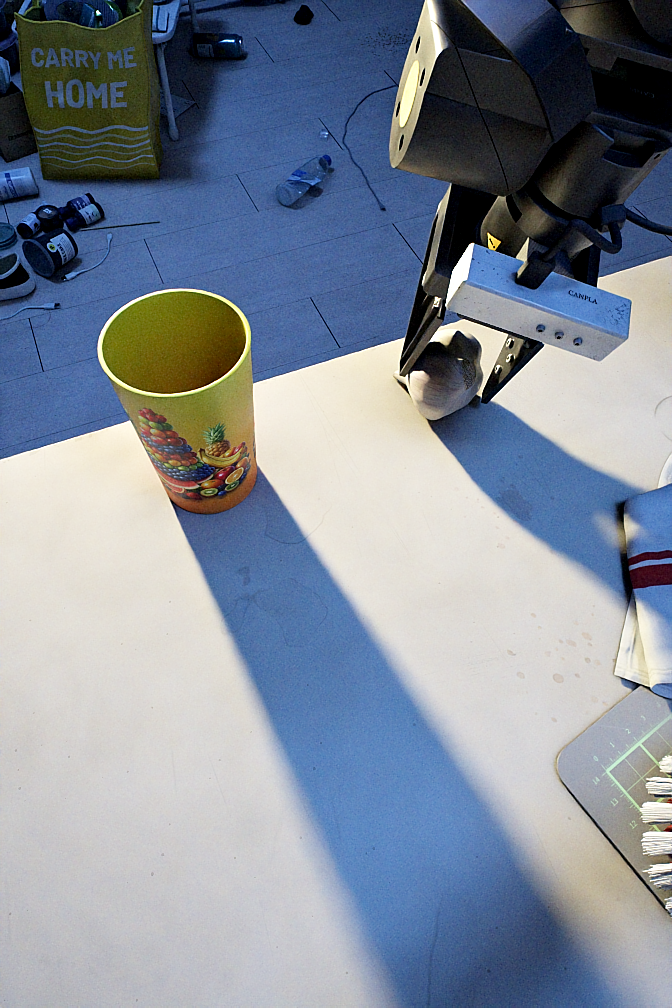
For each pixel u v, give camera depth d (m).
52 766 0.359
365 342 1.537
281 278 1.651
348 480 0.459
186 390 0.433
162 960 0.314
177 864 0.334
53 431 1.389
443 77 0.274
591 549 0.432
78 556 0.426
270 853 0.337
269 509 0.446
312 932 0.320
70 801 0.349
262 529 0.438
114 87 1.639
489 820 0.346
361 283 1.644
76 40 1.548
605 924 0.323
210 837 0.341
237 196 1.827
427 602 0.411
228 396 0.352
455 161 0.301
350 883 0.331
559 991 0.309
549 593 0.415
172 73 2.172
